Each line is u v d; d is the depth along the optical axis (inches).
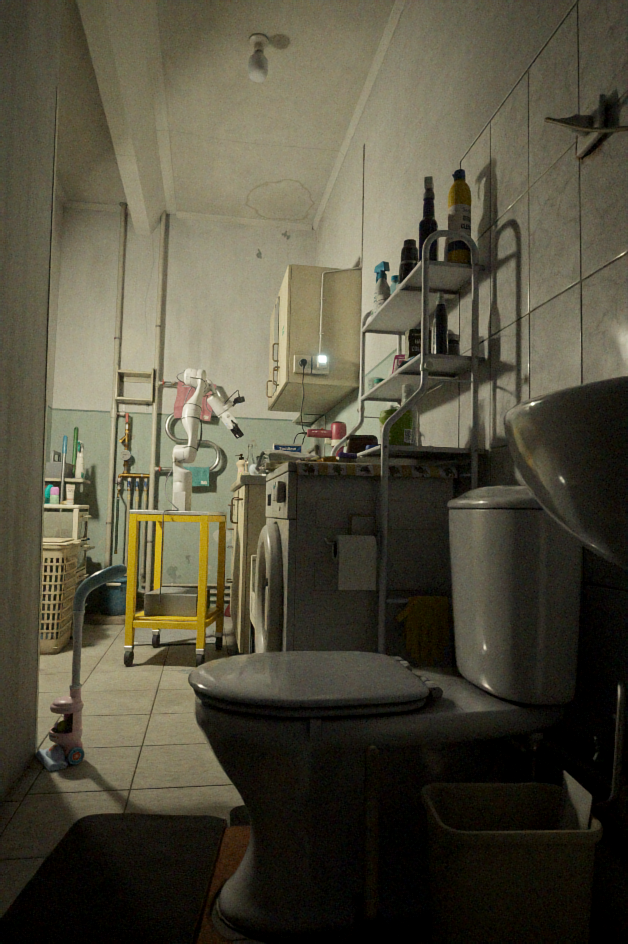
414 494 65.36
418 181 91.86
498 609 44.06
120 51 106.73
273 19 106.70
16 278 61.55
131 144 131.96
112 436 167.97
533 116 57.94
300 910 41.75
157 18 106.75
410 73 97.41
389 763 41.55
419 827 44.16
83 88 125.35
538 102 57.10
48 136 72.26
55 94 74.97
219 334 177.46
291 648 62.16
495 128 65.92
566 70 52.59
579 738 48.25
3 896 44.80
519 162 60.41
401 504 64.99
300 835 42.36
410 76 97.36
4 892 45.28
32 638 69.04
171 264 176.36
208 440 171.81
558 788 38.90
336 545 61.40
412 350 78.38
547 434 21.72
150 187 154.82
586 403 19.75
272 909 41.81
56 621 119.66
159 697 93.87
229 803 60.23
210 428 175.34
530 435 22.80
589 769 45.10
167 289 175.73
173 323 175.43
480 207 69.05
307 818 41.87
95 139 142.78
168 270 176.11
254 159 149.70
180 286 176.41
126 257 174.33
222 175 157.18
